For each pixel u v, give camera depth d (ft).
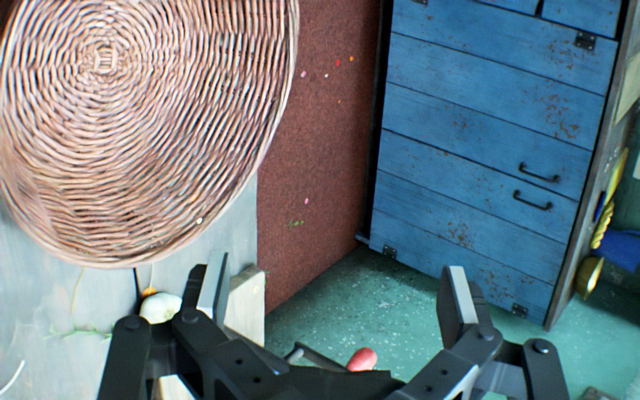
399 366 6.650
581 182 6.070
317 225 7.424
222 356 0.636
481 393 0.724
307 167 6.844
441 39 6.406
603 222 6.909
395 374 6.551
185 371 0.715
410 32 6.587
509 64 6.069
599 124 5.740
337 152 7.218
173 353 0.697
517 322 7.290
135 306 1.886
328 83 6.609
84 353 1.773
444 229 7.286
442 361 0.652
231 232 2.142
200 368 0.721
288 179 6.642
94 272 1.708
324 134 6.882
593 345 6.978
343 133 7.179
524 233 6.675
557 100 5.910
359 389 0.638
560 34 5.641
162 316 1.855
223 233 2.110
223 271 0.792
